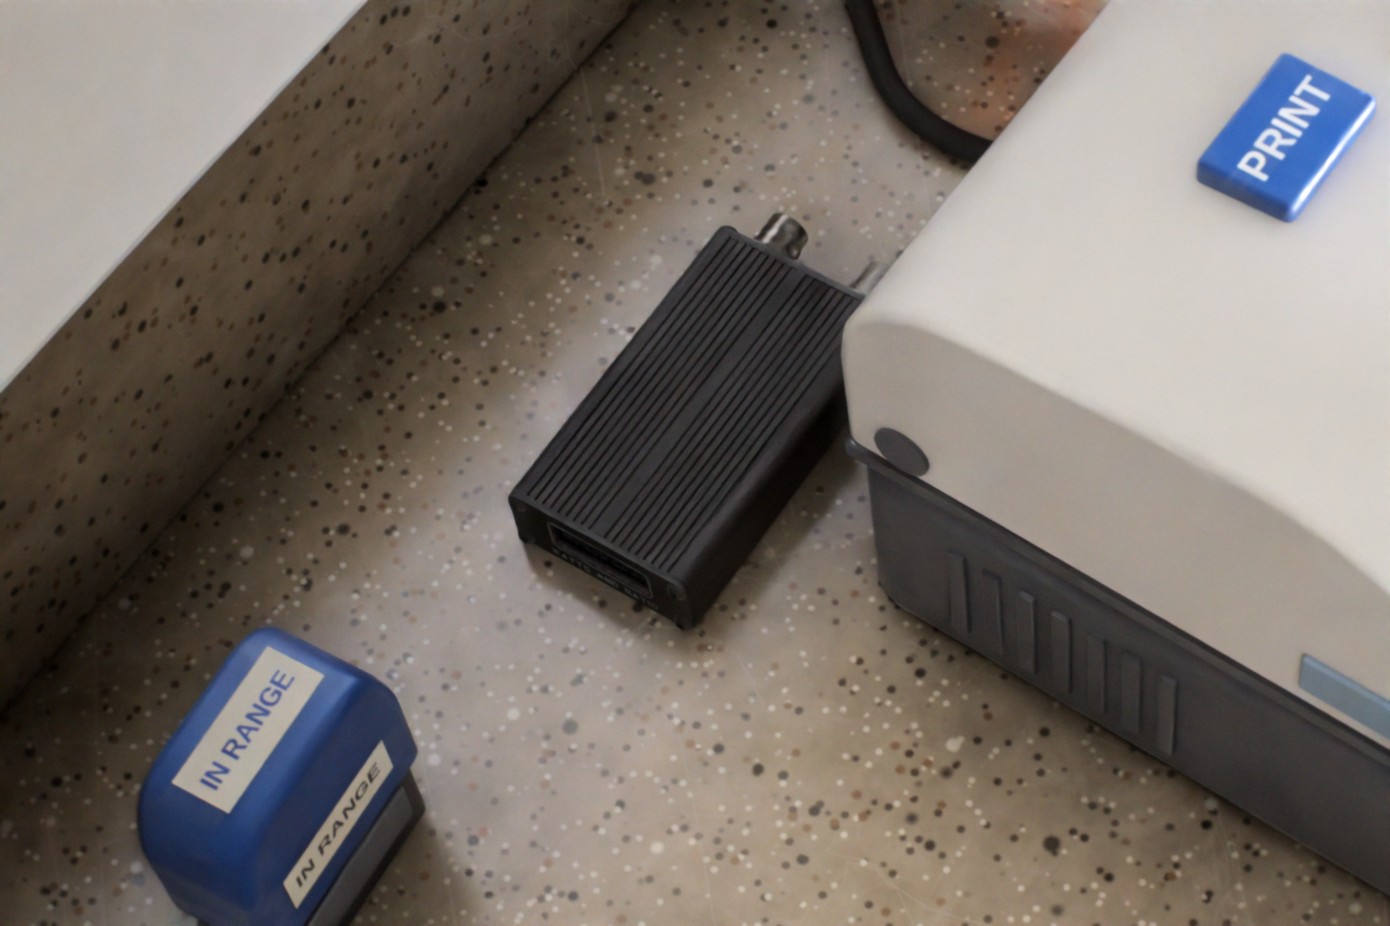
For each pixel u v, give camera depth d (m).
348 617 0.712
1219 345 0.571
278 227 0.704
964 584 0.657
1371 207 0.582
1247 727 0.627
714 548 0.691
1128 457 0.575
